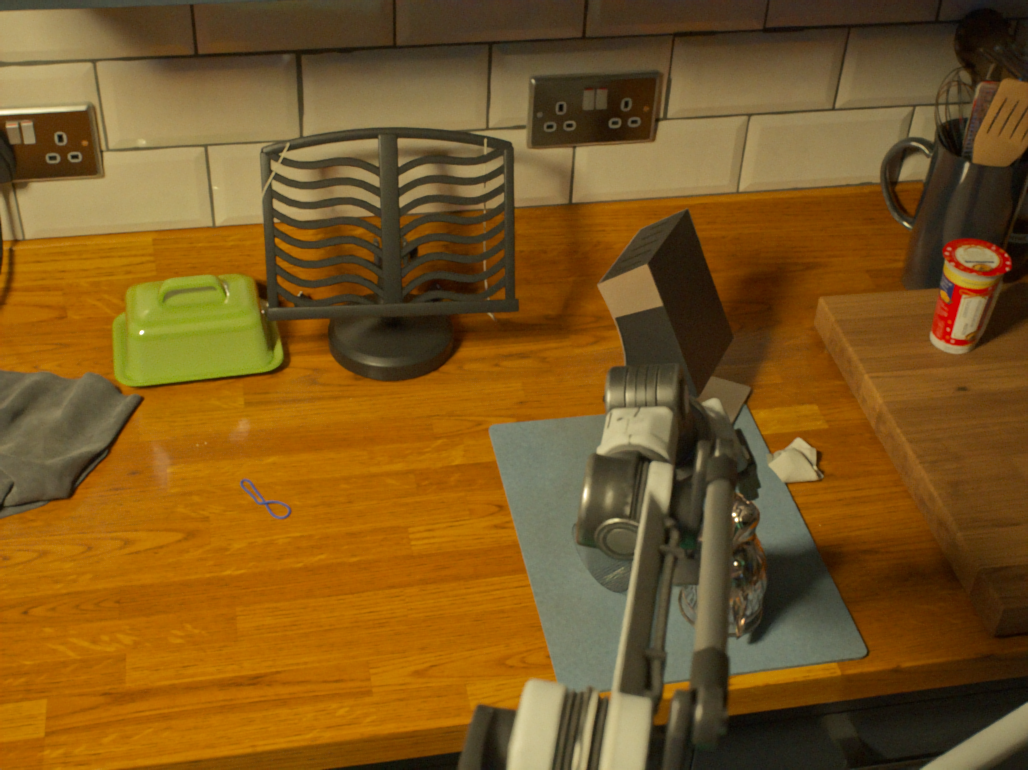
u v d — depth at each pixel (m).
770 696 1.264
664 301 1.406
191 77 1.470
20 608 1.280
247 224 1.600
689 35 1.553
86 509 1.381
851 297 1.636
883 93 1.645
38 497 1.373
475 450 1.472
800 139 1.663
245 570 1.328
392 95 1.527
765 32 1.568
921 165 1.720
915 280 1.710
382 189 1.472
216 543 1.353
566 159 1.620
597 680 1.240
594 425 1.505
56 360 1.557
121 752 1.165
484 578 1.333
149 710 1.199
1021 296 1.652
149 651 1.248
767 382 1.581
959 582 1.356
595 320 1.658
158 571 1.322
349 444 1.471
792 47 1.584
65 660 1.237
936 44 1.617
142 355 1.506
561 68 1.546
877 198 1.727
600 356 1.605
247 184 1.560
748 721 1.324
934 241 1.663
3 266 1.556
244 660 1.245
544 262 1.692
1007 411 1.487
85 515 1.375
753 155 1.665
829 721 1.349
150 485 1.411
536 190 1.636
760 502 1.424
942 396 1.501
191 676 1.229
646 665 0.679
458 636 1.277
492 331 1.632
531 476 1.439
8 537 1.347
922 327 1.596
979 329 1.546
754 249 1.740
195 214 1.571
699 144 1.640
